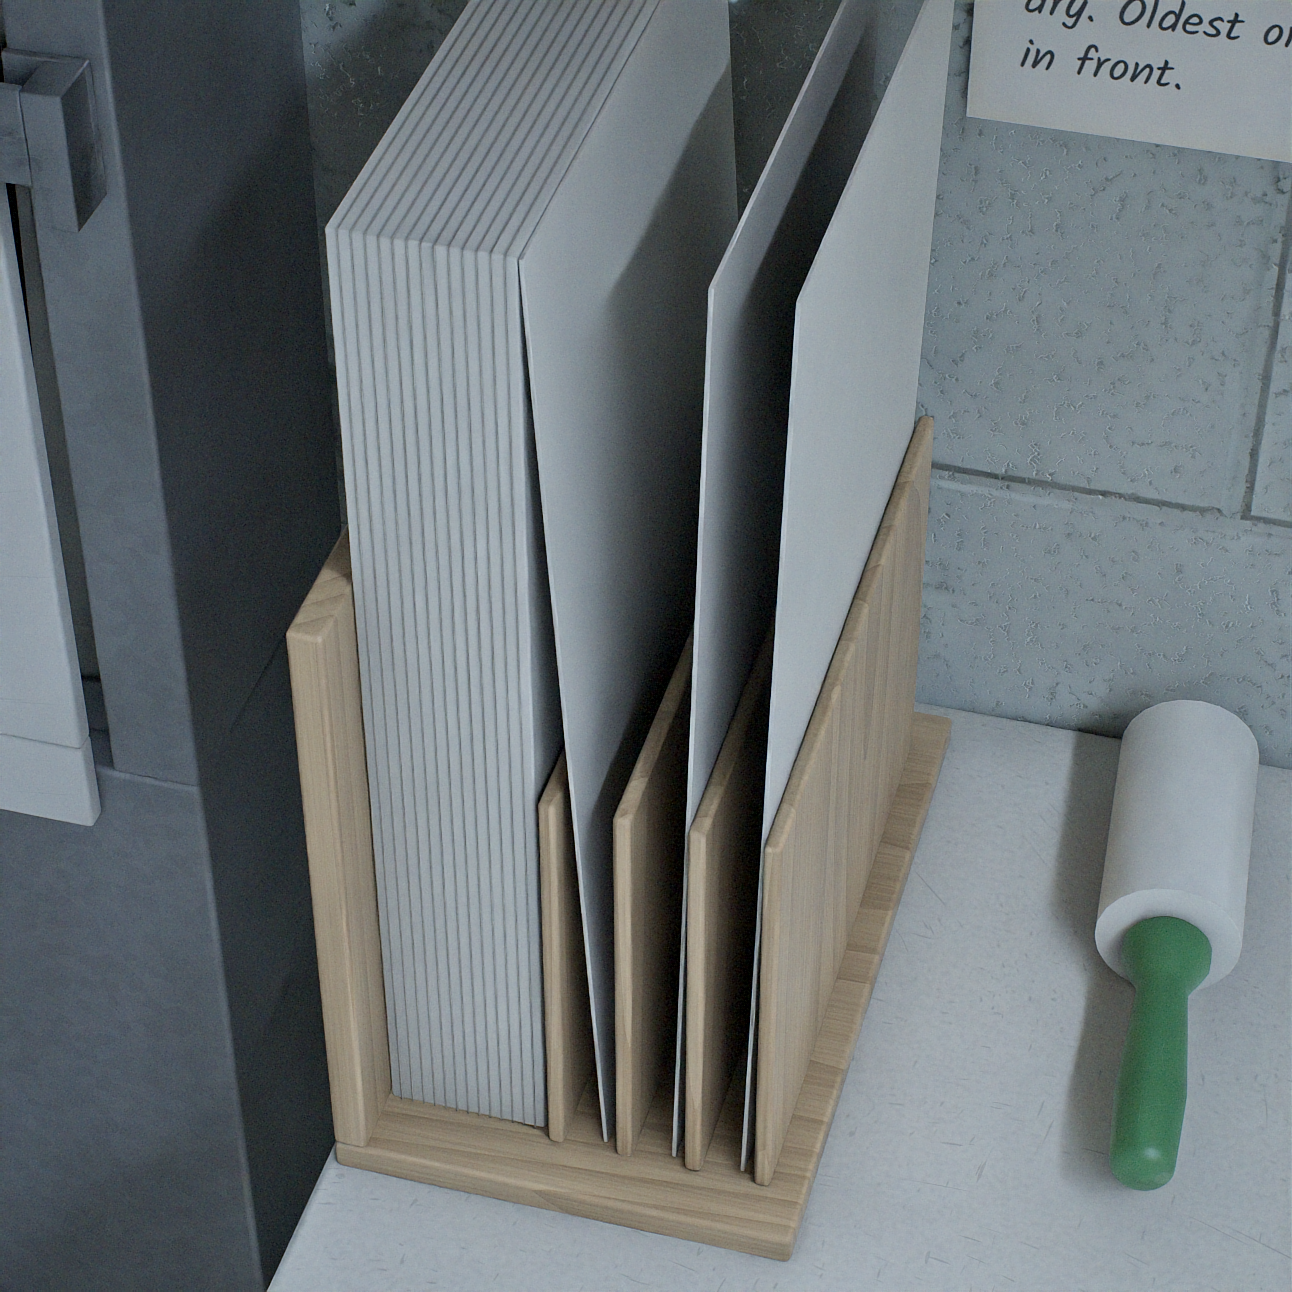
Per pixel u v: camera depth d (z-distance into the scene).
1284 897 1.212
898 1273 1.079
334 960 1.045
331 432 1.292
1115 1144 1.080
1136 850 1.165
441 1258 1.083
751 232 0.904
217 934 1.265
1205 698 1.263
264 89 1.150
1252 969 1.184
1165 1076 1.095
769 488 1.019
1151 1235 1.091
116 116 1.025
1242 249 1.131
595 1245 1.088
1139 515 1.216
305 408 1.255
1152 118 1.099
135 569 1.149
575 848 1.018
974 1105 1.134
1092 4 1.078
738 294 0.903
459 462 0.930
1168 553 1.223
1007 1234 1.091
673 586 1.093
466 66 0.953
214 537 1.181
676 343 1.053
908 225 1.035
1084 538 1.230
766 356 0.967
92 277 1.068
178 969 1.283
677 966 1.120
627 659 1.045
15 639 1.171
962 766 1.266
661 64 0.990
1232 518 1.205
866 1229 1.093
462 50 0.960
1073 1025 1.163
